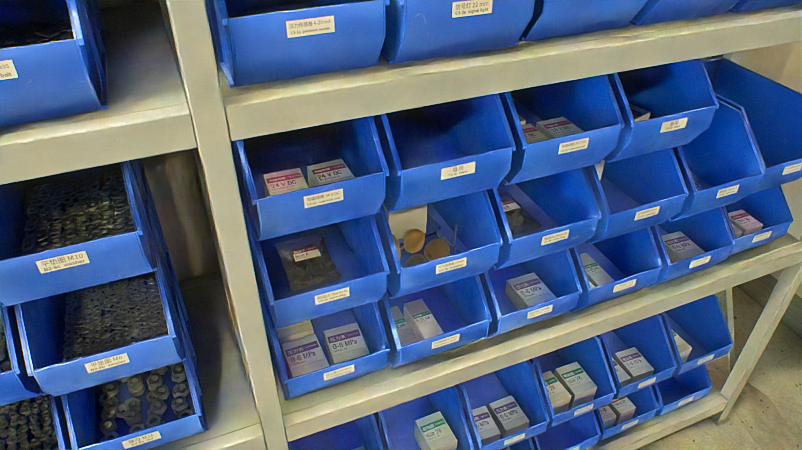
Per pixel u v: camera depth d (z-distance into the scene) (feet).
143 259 2.689
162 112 2.341
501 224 3.685
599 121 3.578
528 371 5.203
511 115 3.246
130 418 3.613
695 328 6.198
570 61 2.939
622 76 4.327
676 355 5.608
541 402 5.111
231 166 2.539
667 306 4.698
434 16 2.564
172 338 2.998
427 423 5.152
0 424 3.603
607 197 4.546
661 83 3.995
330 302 3.340
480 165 3.176
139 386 3.842
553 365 5.982
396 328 4.159
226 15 2.256
